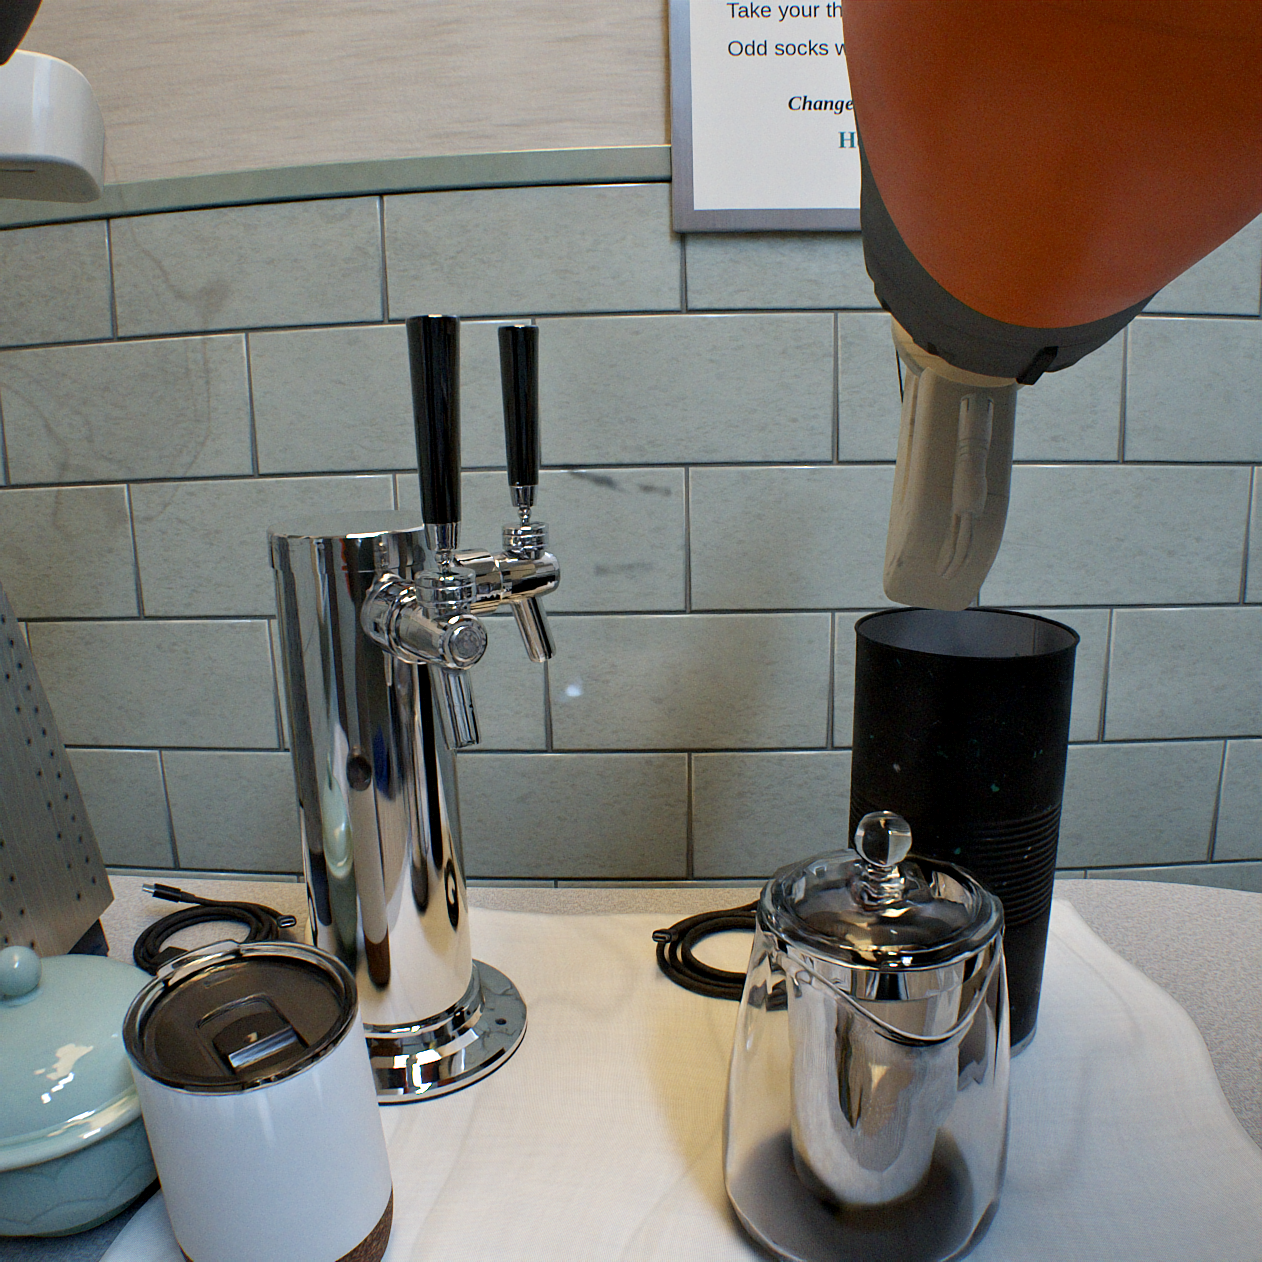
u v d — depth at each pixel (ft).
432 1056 1.581
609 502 2.430
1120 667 2.461
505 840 2.624
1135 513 2.380
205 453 2.445
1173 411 2.325
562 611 2.492
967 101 0.707
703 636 2.489
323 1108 1.078
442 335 1.232
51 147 1.399
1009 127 0.709
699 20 2.166
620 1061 1.622
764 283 2.309
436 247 2.322
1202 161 0.686
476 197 2.294
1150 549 2.396
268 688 2.565
